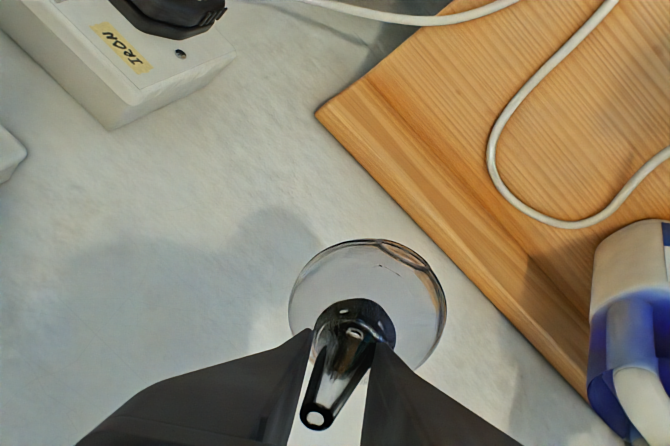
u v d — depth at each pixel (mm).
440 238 406
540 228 448
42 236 225
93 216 244
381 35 538
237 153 324
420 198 396
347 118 384
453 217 413
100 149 264
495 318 419
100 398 209
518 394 389
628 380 293
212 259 275
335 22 488
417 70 414
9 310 204
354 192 381
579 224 425
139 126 286
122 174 265
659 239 377
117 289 235
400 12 600
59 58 255
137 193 265
